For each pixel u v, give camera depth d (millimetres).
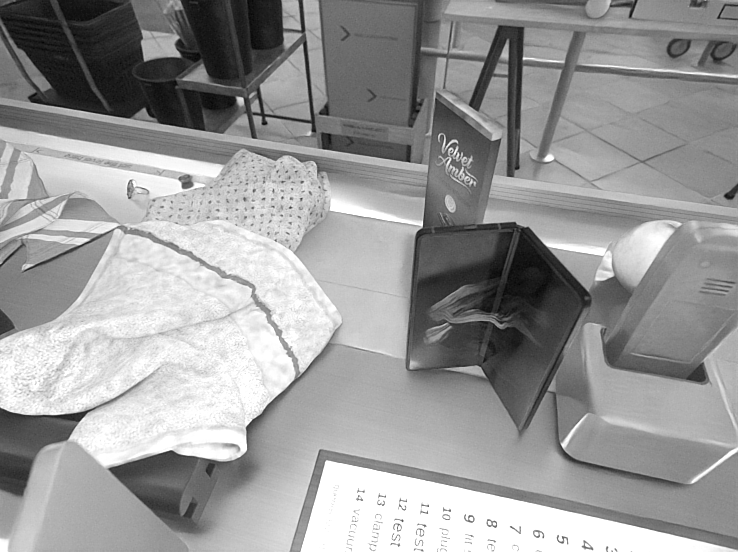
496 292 331
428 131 2350
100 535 197
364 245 507
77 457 189
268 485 331
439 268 307
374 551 298
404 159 1992
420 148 2049
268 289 434
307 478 335
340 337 421
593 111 2535
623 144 2298
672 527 311
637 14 1289
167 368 357
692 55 3045
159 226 454
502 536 305
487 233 288
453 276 314
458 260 303
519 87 1891
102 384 338
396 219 539
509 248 300
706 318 282
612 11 1339
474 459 344
